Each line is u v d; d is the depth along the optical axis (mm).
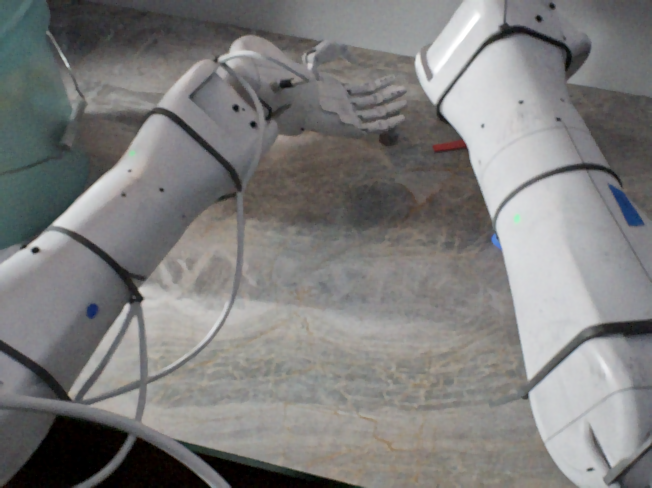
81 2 980
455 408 545
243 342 579
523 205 319
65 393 344
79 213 380
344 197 715
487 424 536
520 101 352
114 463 358
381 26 891
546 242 293
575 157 318
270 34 945
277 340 582
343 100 642
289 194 714
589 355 244
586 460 250
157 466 1197
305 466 504
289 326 593
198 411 531
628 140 814
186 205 424
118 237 377
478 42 383
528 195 318
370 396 548
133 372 552
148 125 432
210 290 617
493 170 348
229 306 444
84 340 354
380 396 549
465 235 685
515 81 361
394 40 906
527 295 304
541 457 519
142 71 862
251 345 577
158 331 582
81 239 364
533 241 303
